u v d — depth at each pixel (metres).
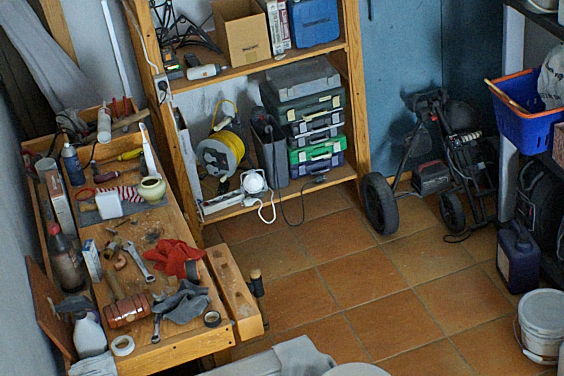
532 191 3.575
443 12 3.957
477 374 3.308
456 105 3.982
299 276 3.881
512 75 3.454
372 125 4.132
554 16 3.067
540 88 3.413
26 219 2.987
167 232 2.841
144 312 2.491
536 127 3.257
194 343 2.451
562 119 3.276
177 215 2.910
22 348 1.915
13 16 3.431
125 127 3.376
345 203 4.276
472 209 3.958
